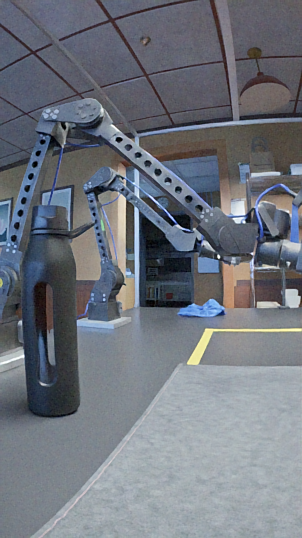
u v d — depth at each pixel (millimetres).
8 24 1181
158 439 260
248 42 1417
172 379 444
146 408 345
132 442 255
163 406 343
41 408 306
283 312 1163
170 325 981
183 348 661
